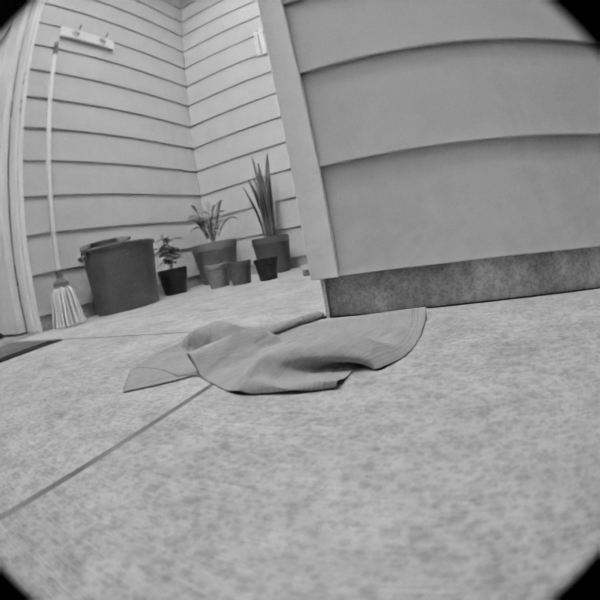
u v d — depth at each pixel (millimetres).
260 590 98
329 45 465
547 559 73
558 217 391
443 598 77
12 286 1166
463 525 109
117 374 426
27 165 1118
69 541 119
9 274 1154
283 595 94
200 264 1924
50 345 781
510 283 445
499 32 351
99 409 306
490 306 431
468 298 475
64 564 101
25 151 1094
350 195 514
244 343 411
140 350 554
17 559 94
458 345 319
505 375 230
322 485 162
